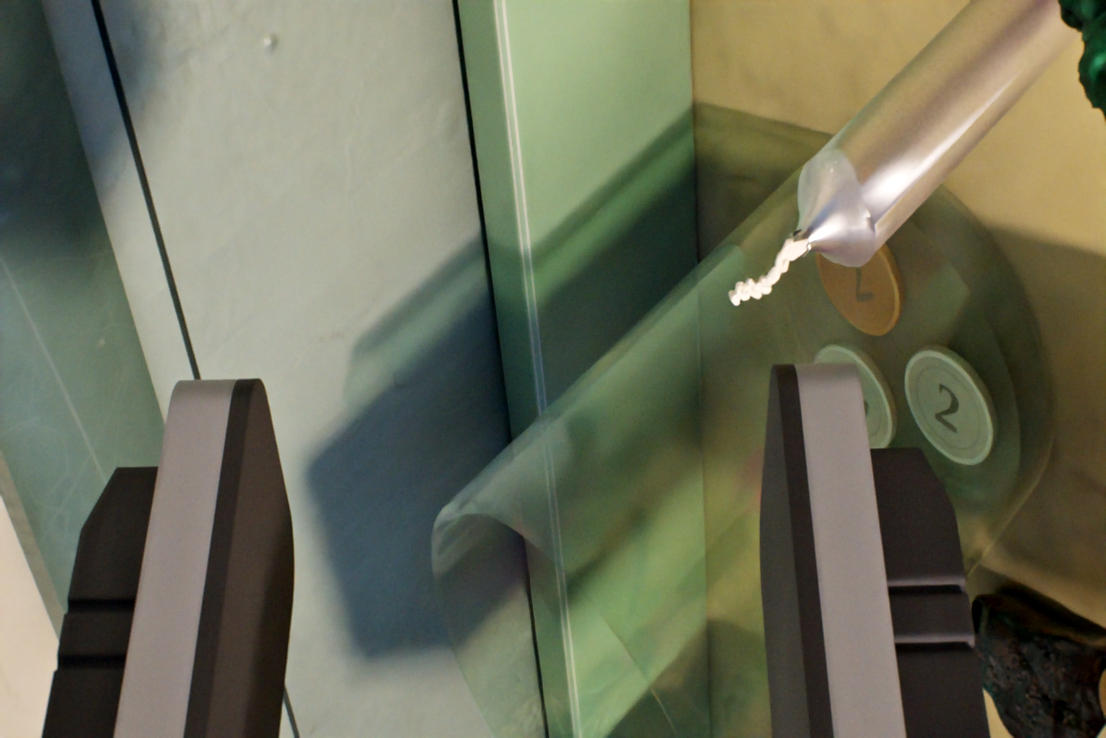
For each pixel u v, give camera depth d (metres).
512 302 0.385
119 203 0.301
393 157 0.352
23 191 0.275
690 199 0.412
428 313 0.381
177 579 0.118
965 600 0.120
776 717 0.131
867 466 0.122
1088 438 0.346
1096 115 0.305
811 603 0.115
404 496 0.401
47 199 0.279
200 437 0.125
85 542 0.125
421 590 0.421
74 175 0.284
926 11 0.326
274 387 0.351
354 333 0.364
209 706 0.112
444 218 0.372
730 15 0.373
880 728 0.109
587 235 0.384
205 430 0.126
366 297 0.362
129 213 0.303
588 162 0.374
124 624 0.121
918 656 0.117
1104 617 0.368
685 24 0.382
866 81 0.349
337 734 0.418
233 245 0.326
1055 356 0.343
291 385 0.355
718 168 0.403
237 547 0.122
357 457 0.381
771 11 0.362
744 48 0.375
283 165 0.328
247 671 0.124
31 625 0.324
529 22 0.340
